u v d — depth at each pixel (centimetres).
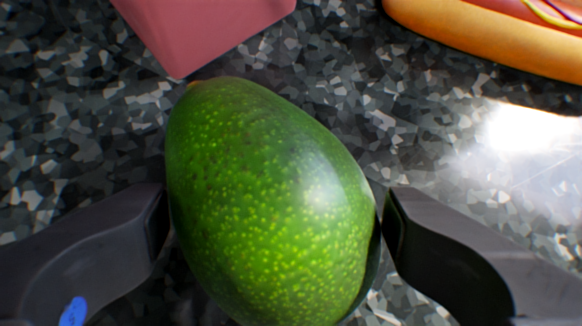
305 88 19.1
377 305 16.2
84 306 9.5
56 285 8.5
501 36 18.1
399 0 18.4
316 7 20.7
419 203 11.4
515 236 17.8
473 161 18.8
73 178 16.5
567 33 18.4
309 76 19.3
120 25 19.1
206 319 15.3
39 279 7.9
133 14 15.8
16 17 18.6
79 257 9.1
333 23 20.5
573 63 18.3
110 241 9.6
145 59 18.6
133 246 10.2
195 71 18.7
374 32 20.6
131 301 15.2
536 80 20.7
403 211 11.0
